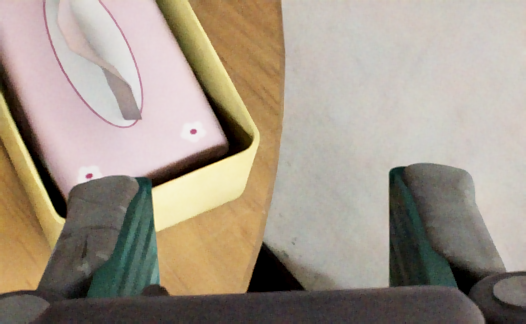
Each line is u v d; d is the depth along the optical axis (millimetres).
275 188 1317
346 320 78
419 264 165
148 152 664
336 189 1189
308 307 80
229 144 722
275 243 1424
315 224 1288
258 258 1484
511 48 813
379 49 957
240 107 674
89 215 180
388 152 1052
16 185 716
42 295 155
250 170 741
